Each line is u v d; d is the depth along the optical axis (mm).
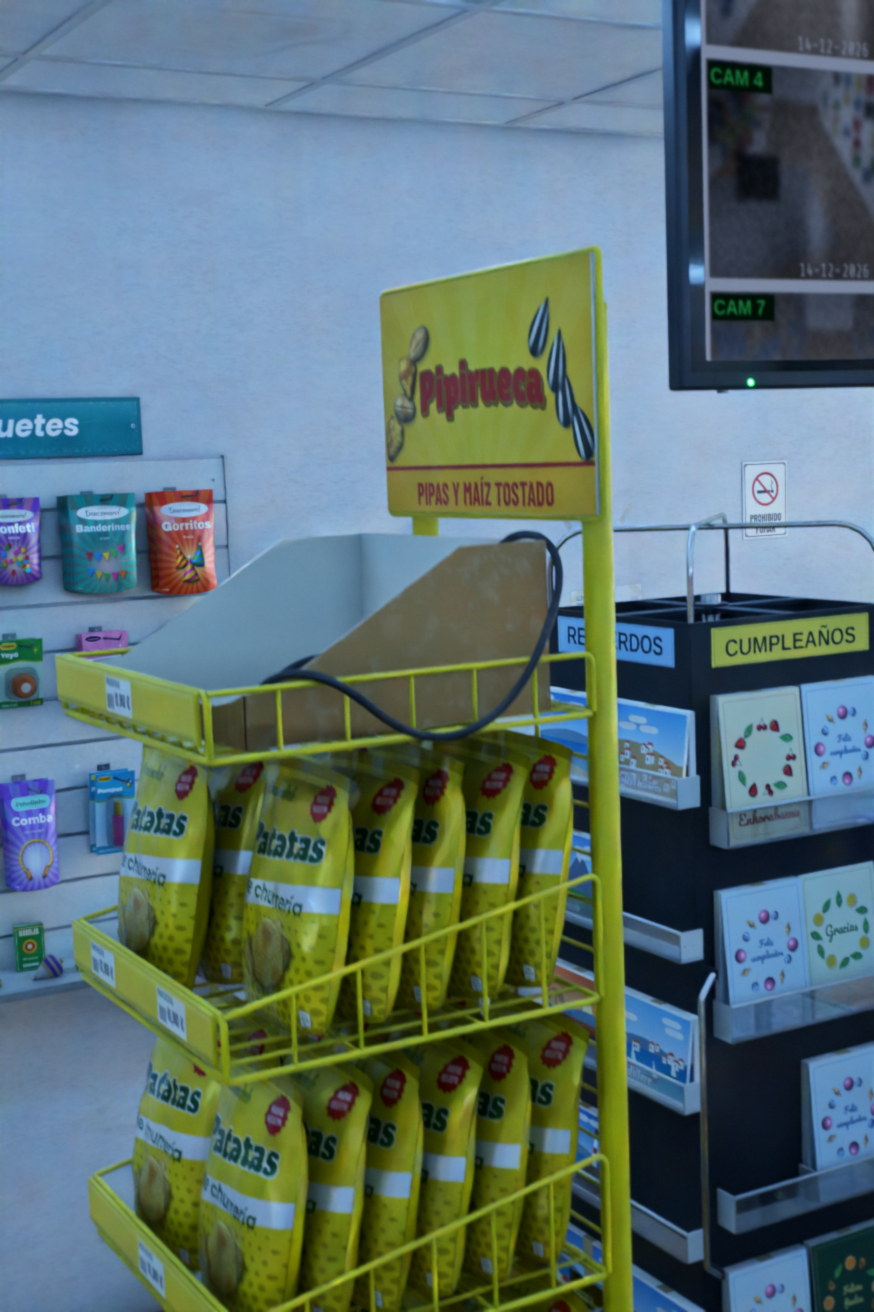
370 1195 1347
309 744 1564
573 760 2164
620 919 1412
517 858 1365
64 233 3514
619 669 2097
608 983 1413
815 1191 2099
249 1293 1300
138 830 1454
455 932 1346
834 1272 2143
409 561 1533
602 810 1397
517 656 1355
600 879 1405
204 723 1204
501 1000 1519
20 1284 3659
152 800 1453
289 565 1565
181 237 3637
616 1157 1431
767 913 2042
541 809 1389
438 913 1336
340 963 1295
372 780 1358
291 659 1574
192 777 1404
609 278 4176
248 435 3749
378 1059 1387
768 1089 2088
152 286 3615
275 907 1324
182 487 3665
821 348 2055
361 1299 1359
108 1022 3705
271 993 1319
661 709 2014
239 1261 1308
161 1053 1504
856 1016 2149
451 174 3940
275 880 1326
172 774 1434
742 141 1971
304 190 3765
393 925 1311
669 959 2063
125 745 3652
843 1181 2120
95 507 3482
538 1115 1420
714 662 1991
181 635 1514
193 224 3647
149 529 3599
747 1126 2076
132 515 3519
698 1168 2051
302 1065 1263
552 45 3241
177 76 3382
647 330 4244
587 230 4133
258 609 1552
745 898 2026
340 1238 1316
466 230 3971
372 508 3913
